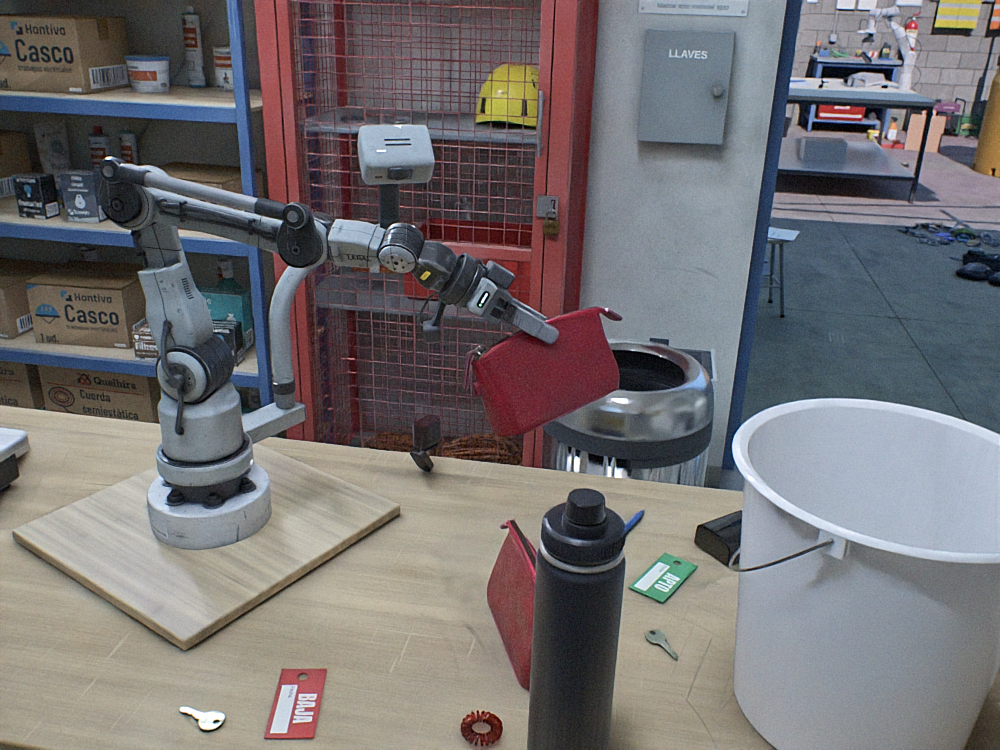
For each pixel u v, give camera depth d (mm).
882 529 921
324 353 3060
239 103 2302
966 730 771
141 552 1043
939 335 4505
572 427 2081
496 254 2274
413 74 2701
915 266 5684
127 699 851
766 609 778
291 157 2278
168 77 2621
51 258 3182
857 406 893
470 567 1062
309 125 2319
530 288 2292
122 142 2843
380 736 818
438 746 809
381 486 1229
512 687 880
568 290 2583
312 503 1153
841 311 4812
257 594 978
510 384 951
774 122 2694
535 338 971
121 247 3112
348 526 1106
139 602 959
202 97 2518
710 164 2639
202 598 968
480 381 948
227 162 2920
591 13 2457
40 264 3004
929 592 676
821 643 736
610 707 767
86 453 1292
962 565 663
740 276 2748
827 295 5069
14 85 2530
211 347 1025
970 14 11114
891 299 5033
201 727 817
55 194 2659
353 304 2486
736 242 2711
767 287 4651
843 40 11581
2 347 2764
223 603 961
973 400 3772
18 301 2834
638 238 2762
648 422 2022
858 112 11279
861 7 11372
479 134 2257
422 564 1065
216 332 2638
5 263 3003
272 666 898
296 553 1050
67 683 868
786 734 799
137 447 1313
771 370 4015
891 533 918
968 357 4233
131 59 2545
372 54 2666
